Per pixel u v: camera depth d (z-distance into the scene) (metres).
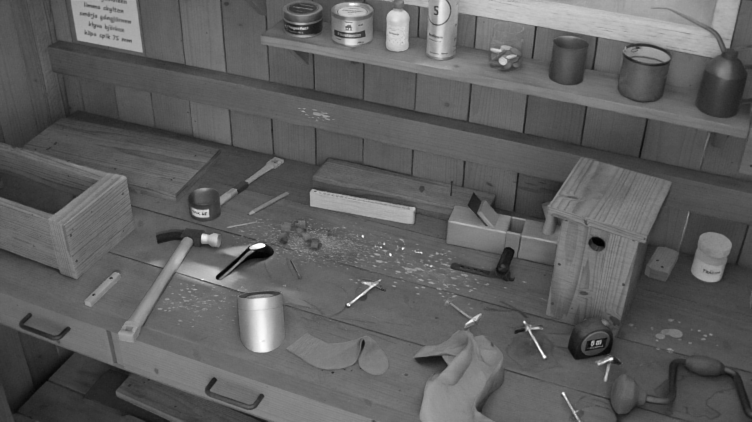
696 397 1.431
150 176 1.951
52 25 2.135
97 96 2.219
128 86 2.094
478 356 1.470
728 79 1.453
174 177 1.948
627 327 1.577
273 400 1.565
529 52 1.688
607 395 1.437
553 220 1.701
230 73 2.008
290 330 1.566
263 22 1.899
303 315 1.601
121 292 1.649
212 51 1.994
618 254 1.463
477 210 1.739
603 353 1.512
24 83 2.113
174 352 1.575
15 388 2.336
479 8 1.683
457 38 1.734
